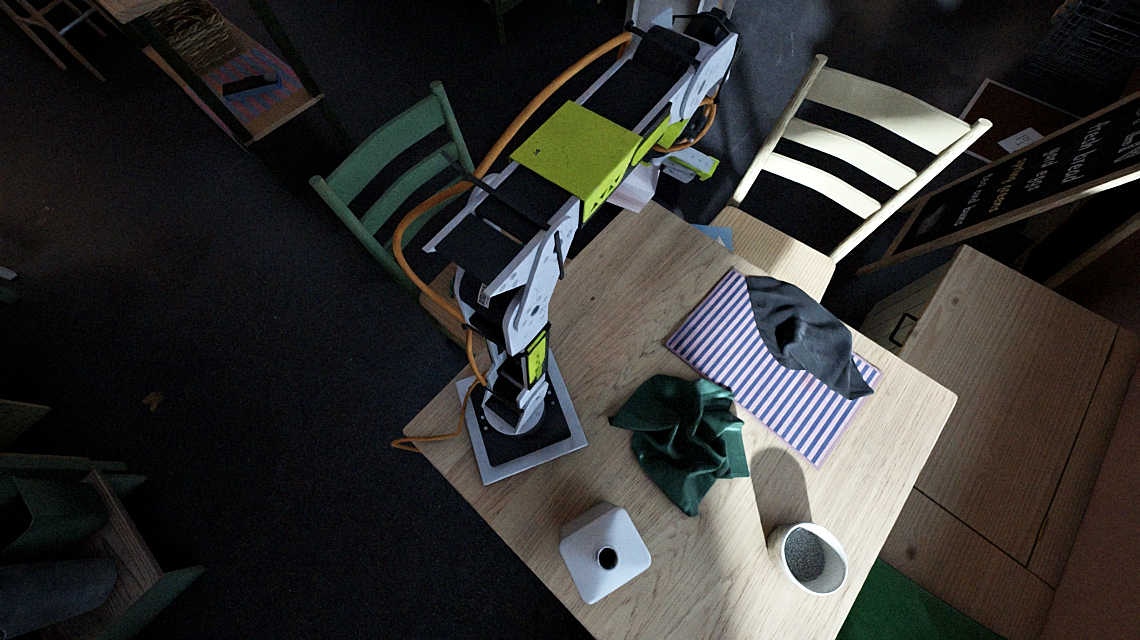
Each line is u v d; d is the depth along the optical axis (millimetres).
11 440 1422
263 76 1643
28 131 2053
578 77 2109
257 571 1250
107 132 2036
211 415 1448
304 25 2346
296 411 1446
